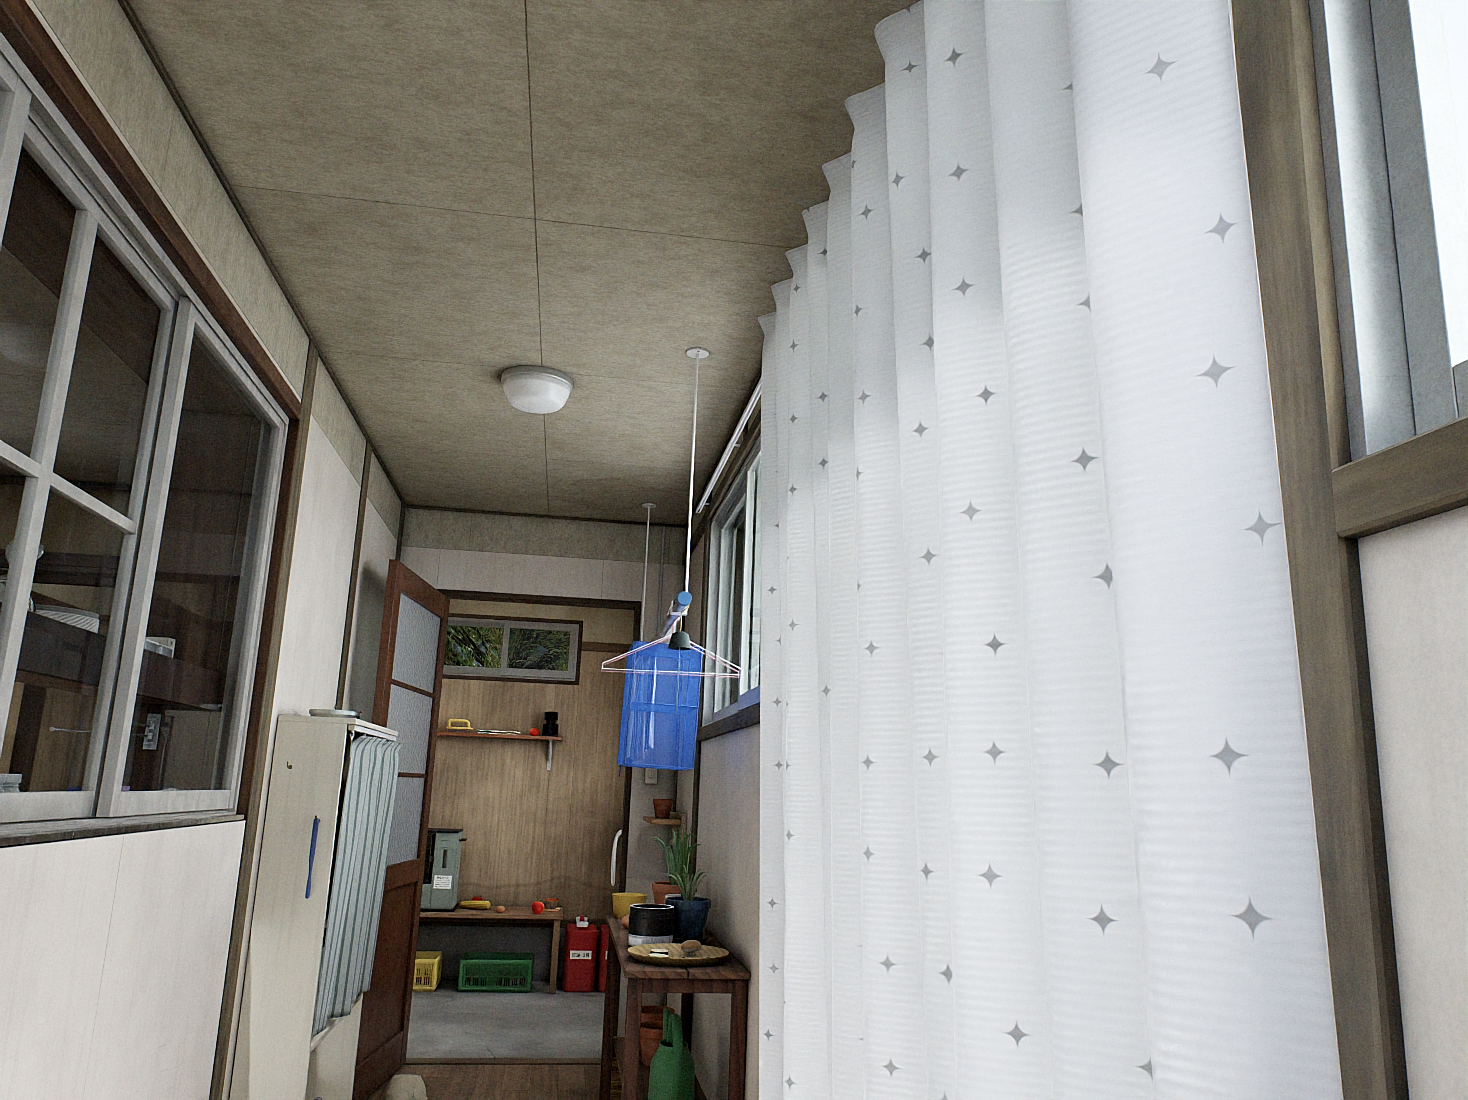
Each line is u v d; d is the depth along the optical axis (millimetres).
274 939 3035
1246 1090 724
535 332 3142
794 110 2076
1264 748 753
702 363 3325
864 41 1879
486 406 3776
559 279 2806
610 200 2419
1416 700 684
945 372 1278
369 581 4427
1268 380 794
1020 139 1130
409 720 4549
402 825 4511
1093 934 950
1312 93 821
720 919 3439
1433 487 660
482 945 6771
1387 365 761
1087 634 1000
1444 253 744
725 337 3128
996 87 1162
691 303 2917
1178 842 787
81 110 1721
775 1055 2252
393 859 4398
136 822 2229
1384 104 804
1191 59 888
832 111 2075
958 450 1250
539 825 6977
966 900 1148
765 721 2404
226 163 2328
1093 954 948
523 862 6914
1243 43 899
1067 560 1023
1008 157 1136
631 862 4999
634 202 2424
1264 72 868
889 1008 1464
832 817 1712
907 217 1511
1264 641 766
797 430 2192
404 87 2050
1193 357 840
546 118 2129
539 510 5188
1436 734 666
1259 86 873
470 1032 5312
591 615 7318
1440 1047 647
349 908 3326
